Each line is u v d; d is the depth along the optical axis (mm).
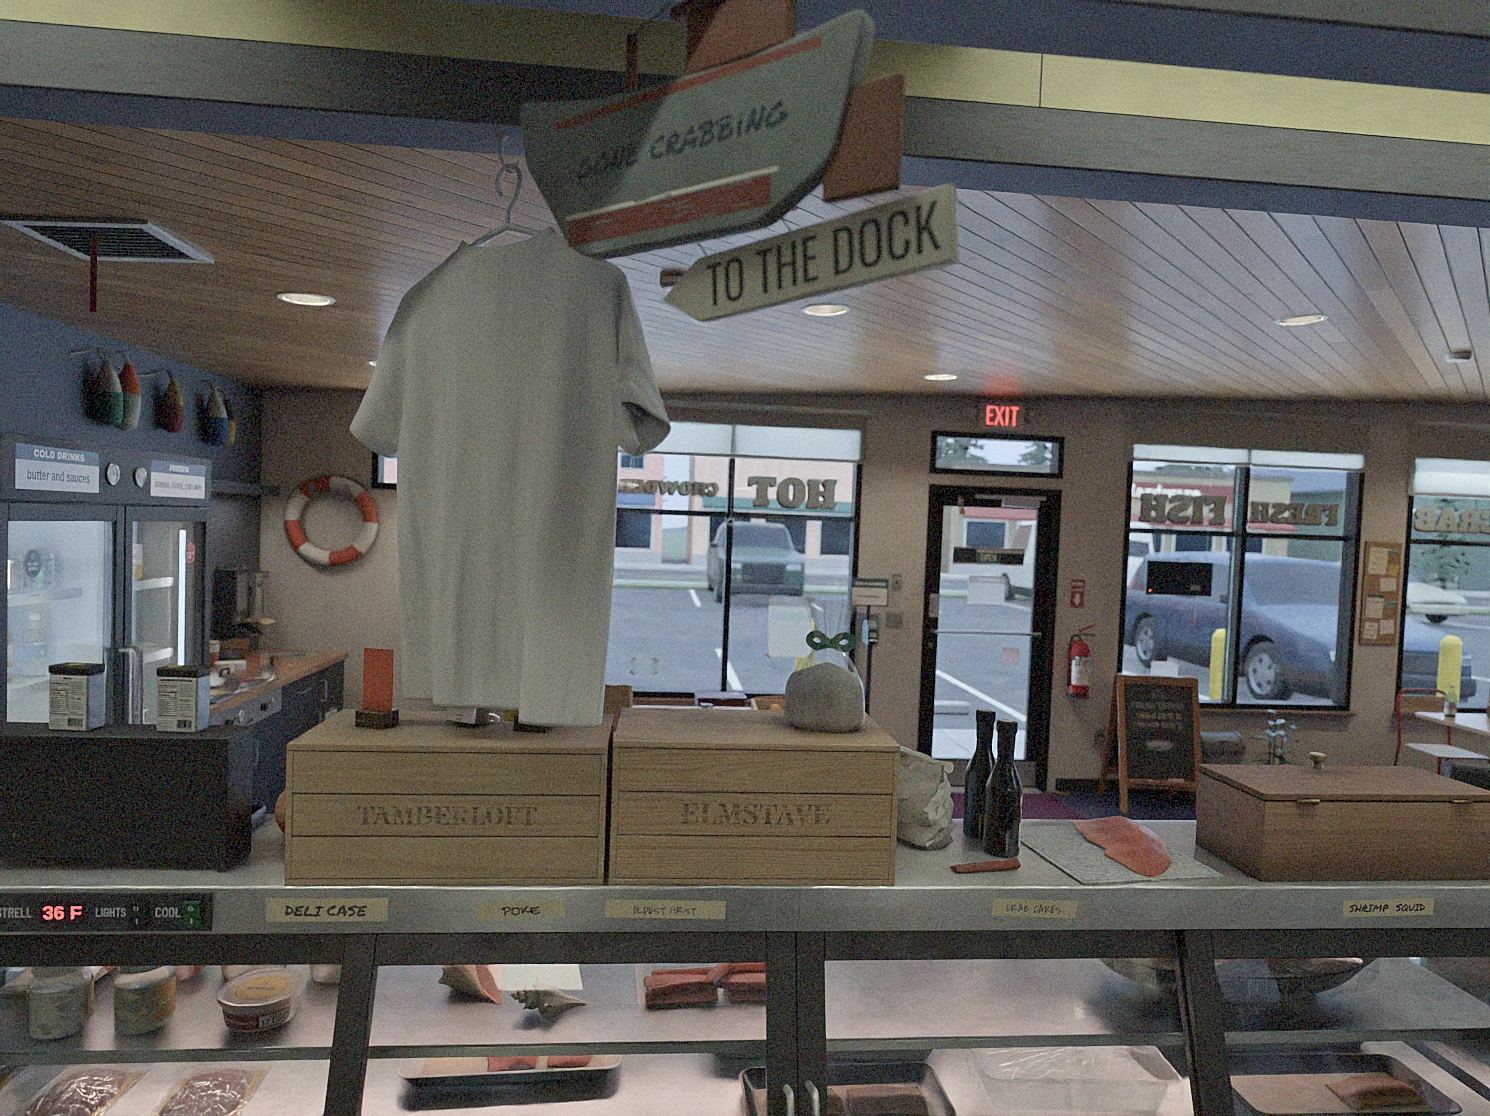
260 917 1268
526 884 1306
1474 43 950
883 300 3620
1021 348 4626
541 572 1220
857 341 4443
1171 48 981
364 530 6036
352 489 6015
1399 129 1354
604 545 1224
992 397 6449
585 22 1238
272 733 4886
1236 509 6775
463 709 1401
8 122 2003
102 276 3257
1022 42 981
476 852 1297
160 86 1193
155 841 1300
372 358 4892
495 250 1290
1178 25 937
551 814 1307
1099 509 6603
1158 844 1532
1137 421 6588
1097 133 1313
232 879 1287
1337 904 1420
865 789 1344
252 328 4132
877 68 1278
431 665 1381
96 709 1321
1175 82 1319
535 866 1307
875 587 6313
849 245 825
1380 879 1449
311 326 4091
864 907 1348
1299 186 1347
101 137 2081
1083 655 6462
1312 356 4858
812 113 820
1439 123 1360
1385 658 6864
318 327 4113
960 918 1363
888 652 6502
